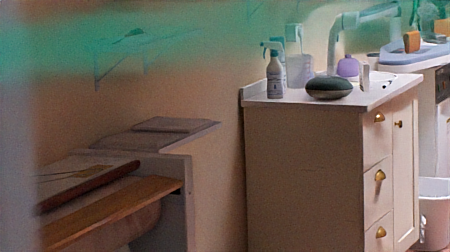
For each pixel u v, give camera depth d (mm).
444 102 6606
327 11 122
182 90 4900
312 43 6173
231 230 5383
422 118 6541
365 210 5282
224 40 129
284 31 125
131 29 135
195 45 132
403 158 5786
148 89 4644
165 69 4761
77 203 3535
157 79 4706
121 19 4439
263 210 5452
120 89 4454
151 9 4639
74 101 4175
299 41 6013
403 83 5670
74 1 4148
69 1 4120
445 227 6155
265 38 127
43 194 3497
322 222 5351
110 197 3623
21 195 428
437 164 6556
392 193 5624
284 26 125
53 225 3349
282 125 5345
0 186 431
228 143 5316
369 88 5482
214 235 5227
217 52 5177
